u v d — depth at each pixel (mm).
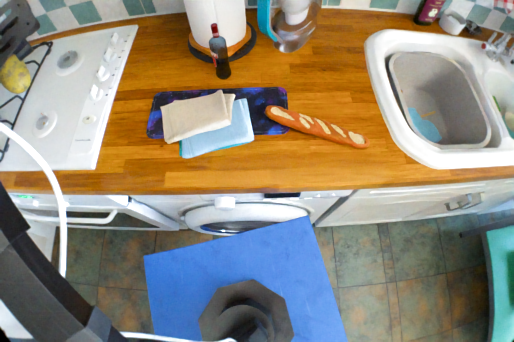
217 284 559
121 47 680
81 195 561
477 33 717
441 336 1085
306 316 528
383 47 686
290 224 617
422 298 1184
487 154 525
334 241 1330
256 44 694
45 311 100
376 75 630
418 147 535
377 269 1261
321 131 543
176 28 733
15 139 126
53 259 1271
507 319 876
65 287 116
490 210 1177
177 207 794
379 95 606
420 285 1214
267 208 736
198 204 744
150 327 1146
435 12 686
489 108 623
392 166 535
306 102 608
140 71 660
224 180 526
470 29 724
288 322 515
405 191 671
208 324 514
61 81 646
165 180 527
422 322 1130
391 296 1199
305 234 606
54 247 1302
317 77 641
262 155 549
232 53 650
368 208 858
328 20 741
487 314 1099
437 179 521
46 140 562
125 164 543
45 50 714
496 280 987
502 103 715
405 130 552
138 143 565
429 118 796
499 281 982
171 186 521
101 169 538
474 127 657
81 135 556
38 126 575
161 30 731
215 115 555
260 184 522
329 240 1333
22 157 543
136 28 727
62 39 725
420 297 1187
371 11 767
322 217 1054
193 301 542
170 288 554
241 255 586
